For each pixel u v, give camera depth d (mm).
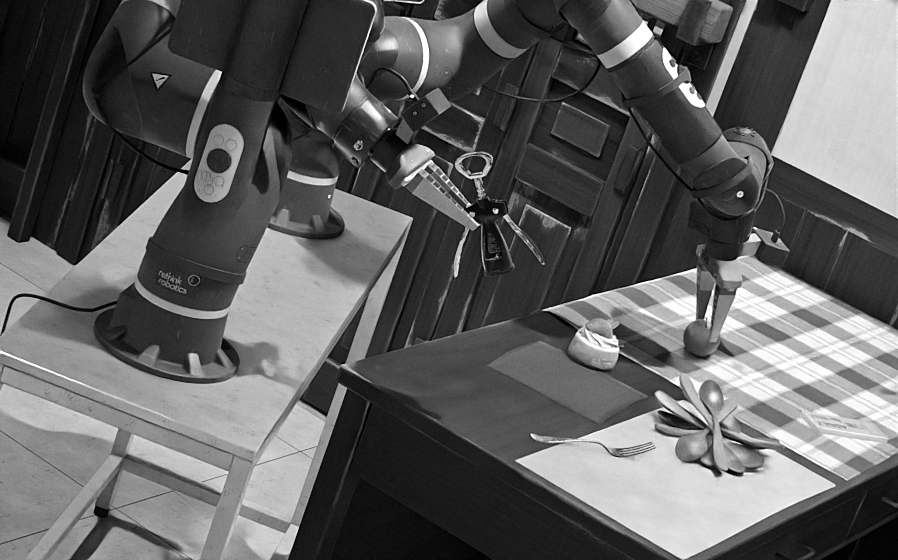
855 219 4548
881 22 4473
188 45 3263
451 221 5010
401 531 3806
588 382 3722
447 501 3421
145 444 4834
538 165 4886
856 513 3856
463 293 5015
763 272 4545
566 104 4846
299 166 3957
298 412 5226
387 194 5104
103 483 4329
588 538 3307
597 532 3274
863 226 4541
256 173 3281
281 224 3960
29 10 5561
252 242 3303
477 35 3932
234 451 3171
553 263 4904
